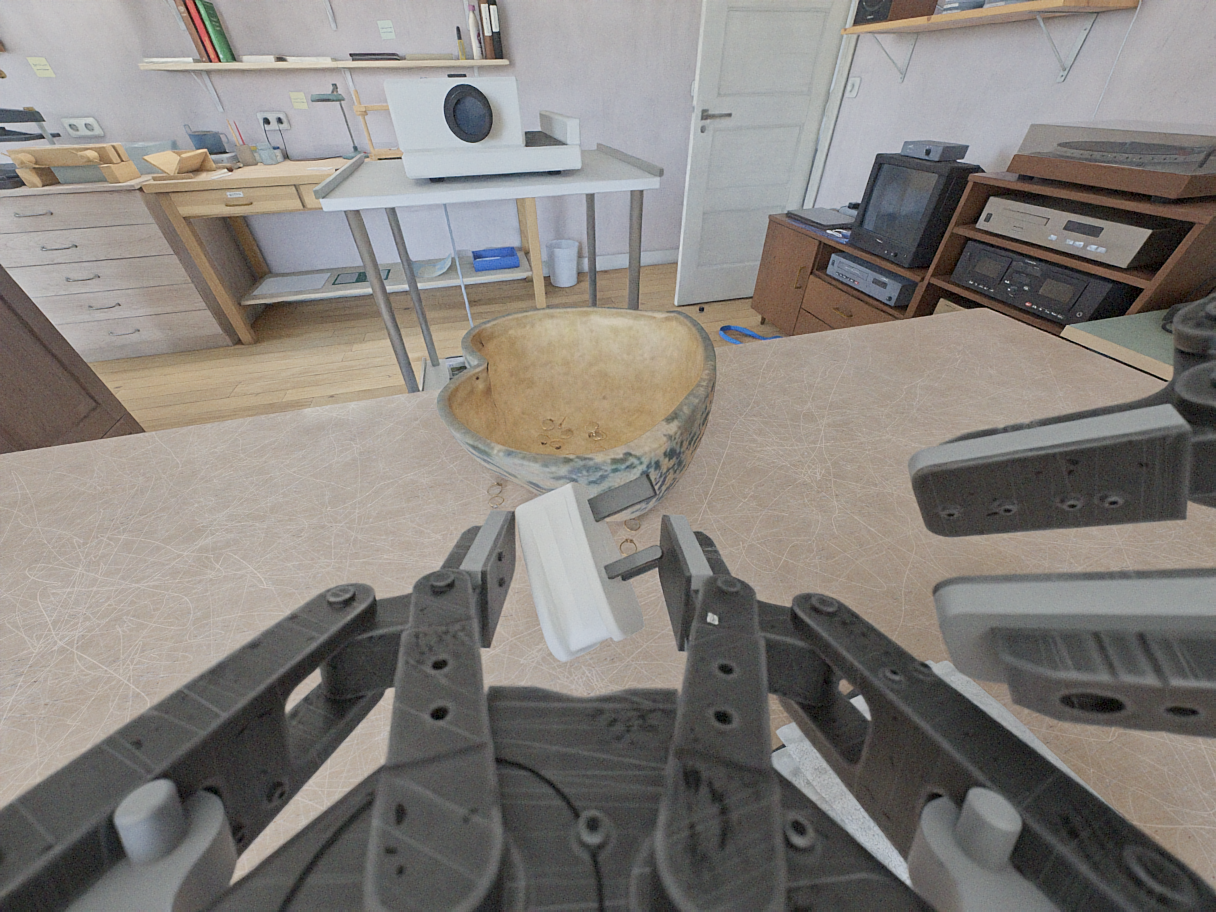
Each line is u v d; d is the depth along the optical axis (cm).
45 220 209.6
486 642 10.8
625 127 304.9
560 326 62.6
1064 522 8.6
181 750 5.7
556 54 272.0
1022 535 49.3
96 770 5.4
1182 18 123.3
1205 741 34.0
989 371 76.5
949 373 76.2
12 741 35.3
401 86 59.3
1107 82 138.4
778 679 9.1
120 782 5.3
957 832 5.6
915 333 88.2
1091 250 116.9
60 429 138.8
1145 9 129.5
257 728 6.6
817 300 217.0
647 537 50.0
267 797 6.9
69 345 146.1
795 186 269.4
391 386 227.3
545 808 5.2
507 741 6.1
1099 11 137.8
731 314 289.5
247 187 221.3
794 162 261.0
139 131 247.2
